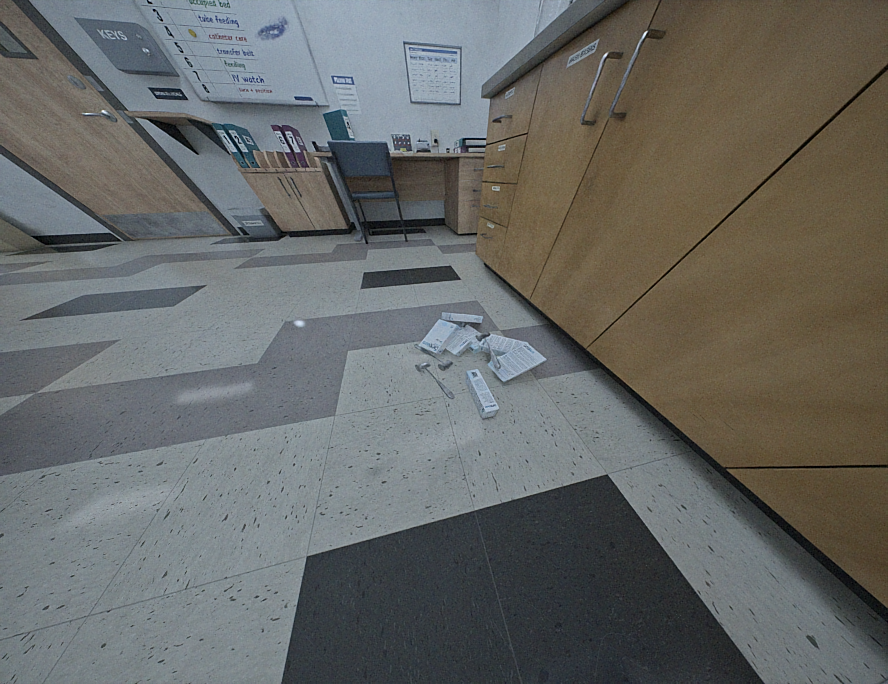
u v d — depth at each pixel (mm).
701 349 356
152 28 1226
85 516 385
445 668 264
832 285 232
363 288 1150
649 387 457
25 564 338
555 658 269
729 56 262
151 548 351
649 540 354
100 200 1781
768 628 285
